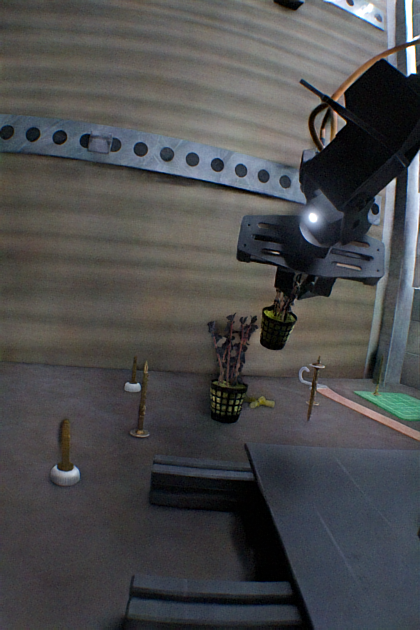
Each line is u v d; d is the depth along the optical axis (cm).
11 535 21.3
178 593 15.8
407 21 80.9
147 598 15.6
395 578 16.6
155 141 67.5
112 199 67.1
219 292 76.3
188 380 70.8
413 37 79.9
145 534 24.6
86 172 64.8
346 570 17.4
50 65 59.0
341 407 64.2
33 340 65.7
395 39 84.7
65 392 53.3
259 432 48.1
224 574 21.4
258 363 81.2
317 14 75.2
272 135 75.6
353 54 79.8
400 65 79.5
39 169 61.9
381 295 91.3
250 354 80.3
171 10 64.4
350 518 22.7
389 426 55.2
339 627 13.3
